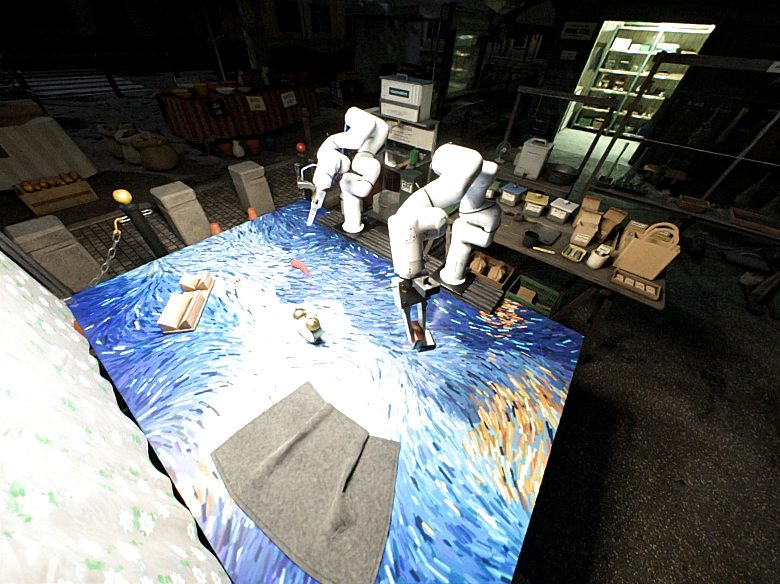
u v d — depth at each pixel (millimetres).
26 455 398
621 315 2369
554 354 1088
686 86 4477
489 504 732
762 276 2669
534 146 2864
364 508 709
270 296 1236
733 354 2127
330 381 959
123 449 677
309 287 1290
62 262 1924
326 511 698
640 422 1709
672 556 1268
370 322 1157
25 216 2961
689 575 1226
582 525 1333
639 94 2360
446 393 949
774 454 1612
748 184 4852
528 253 1689
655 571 1229
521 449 833
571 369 1043
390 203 2652
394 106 2234
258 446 799
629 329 2258
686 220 3133
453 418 889
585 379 1906
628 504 1403
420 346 731
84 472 479
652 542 1300
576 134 6754
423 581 624
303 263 1415
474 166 732
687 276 2819
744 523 1370
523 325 1188
